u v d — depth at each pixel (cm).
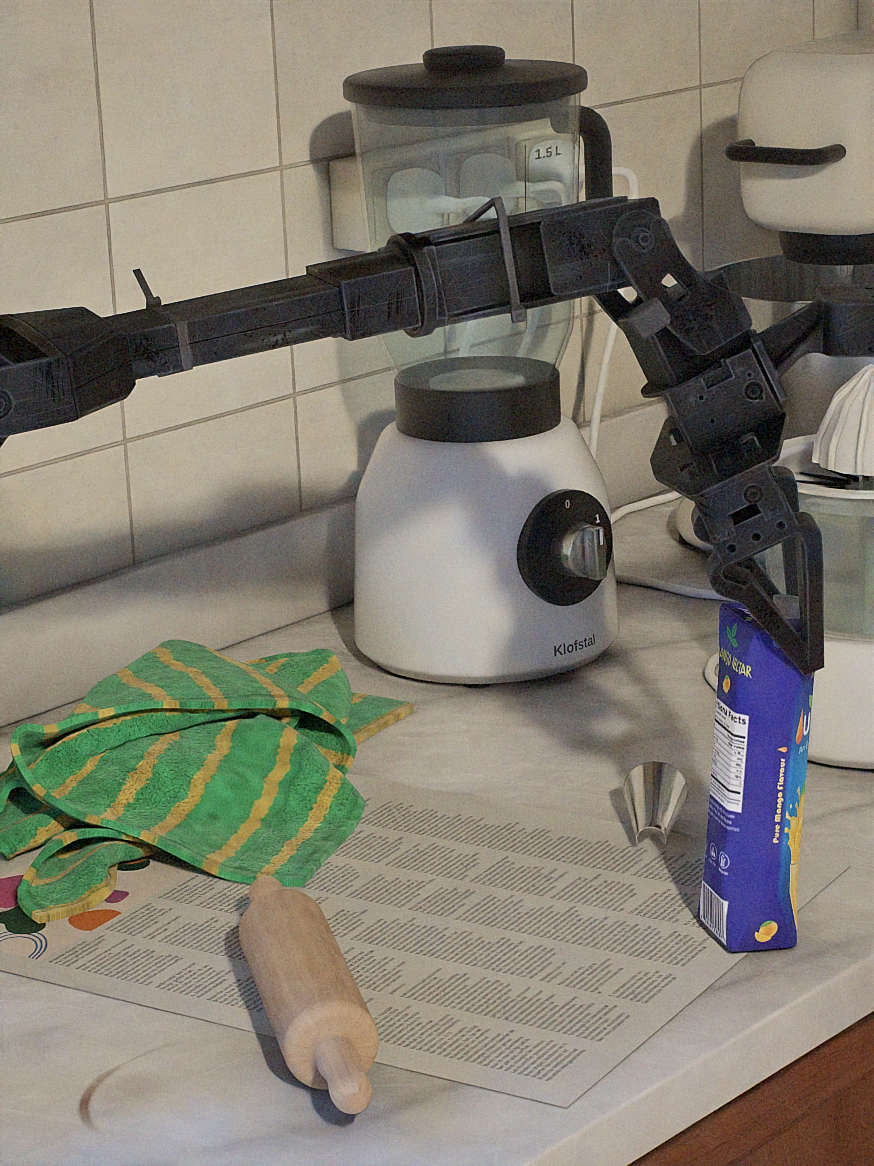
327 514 187.0
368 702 169.2
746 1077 125.7
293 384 184.5
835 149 183.7
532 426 170.8
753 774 130.3
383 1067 123.2
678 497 212.8
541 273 123.1
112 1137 118.0
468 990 130.3
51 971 134.3
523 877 142.9
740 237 219.1
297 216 182.2
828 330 124.9
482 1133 117.0
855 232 187.3
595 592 173.1
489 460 169.1
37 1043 127.0
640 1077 121.2
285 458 185.0
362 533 173.8
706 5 211.1
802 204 187.5
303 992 121.3
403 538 170.4
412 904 140.2
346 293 119.0
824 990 129.5
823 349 125.6
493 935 136.1
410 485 170.3
